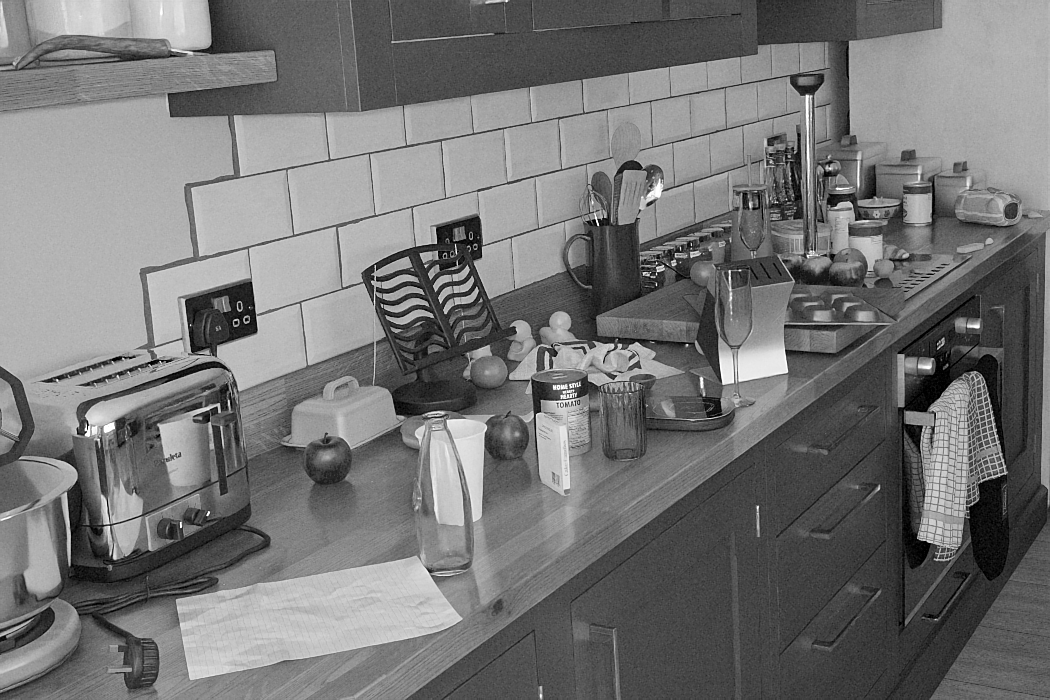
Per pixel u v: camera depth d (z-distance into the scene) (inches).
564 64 84.60
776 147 143.34
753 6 108.14
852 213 130.27
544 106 107.26
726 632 84.53
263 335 82.25
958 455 113.39
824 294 103.18
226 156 79.21
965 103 154.15
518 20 79.92
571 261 112.40
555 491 72.40
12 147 66.94
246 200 80.28
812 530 94.80
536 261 107.80
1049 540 153.99
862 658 106.67
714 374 92.78
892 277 120.37
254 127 80.42
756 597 87.33
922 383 113.78
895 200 150.50
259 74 69.52
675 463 75.56
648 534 73.75
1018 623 134.43
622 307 107.58
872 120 160.06
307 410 81.54
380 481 75.90
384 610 58.96
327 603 60.08
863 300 100.22
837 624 101.07
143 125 73.83
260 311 82.03
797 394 88.29
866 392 103.12
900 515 112.61
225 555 66.54
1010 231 140.08
